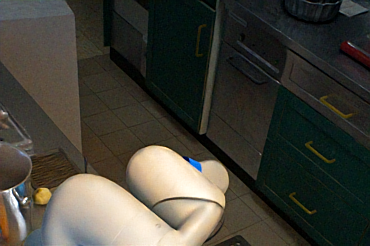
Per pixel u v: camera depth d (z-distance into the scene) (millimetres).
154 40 3096
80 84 3482
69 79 2461
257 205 2898
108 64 3690
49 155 1560
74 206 632
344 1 2571
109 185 650
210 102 2976
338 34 2342
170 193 709
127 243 630
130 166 724
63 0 2338
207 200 704
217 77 2820
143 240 631
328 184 2389
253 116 2701
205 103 2957
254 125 2719
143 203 736
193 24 2756
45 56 2336
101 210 630
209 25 2650
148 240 632
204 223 684
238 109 2776
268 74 2514
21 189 1213
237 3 2439
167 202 712
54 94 2478
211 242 2670
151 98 3474
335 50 2237
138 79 3530
